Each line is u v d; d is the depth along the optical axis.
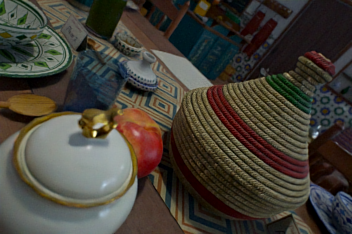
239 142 0.272
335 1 3.355
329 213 0.550
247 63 4.258
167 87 0.591
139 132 0.249
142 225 0.251
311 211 0.521
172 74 0.698
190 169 0.297
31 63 0.328
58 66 0.354
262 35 3.993
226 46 3.331
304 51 3.641
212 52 3.222
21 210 0.125
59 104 0.321
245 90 0.322
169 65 0.746
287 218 0.356
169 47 0.935
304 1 3.609
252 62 4.195
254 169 0.265
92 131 0.148
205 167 0.284
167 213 0.283
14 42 0.306
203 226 0.297
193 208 0.312
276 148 0.278
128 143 0.197
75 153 0.138
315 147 0.754
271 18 3.896
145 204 0.274
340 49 3.340
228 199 0.283
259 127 0.283
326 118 3.485
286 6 3.780
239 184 0.262
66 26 0.479
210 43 3.021
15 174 0.131
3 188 0.128
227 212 0.299
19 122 0.261
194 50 2.914
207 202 0.310
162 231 0.259
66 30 0.477
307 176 0.319
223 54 3.451
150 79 0.473
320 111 3.532
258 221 0.374
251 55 4.137
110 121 0.147
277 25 3.885
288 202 0.277
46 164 0.130
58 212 0.130
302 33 3.648
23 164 0.133
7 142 0.150
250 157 0.267
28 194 0.127
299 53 3.689
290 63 3.783
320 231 0.472
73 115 0.168
